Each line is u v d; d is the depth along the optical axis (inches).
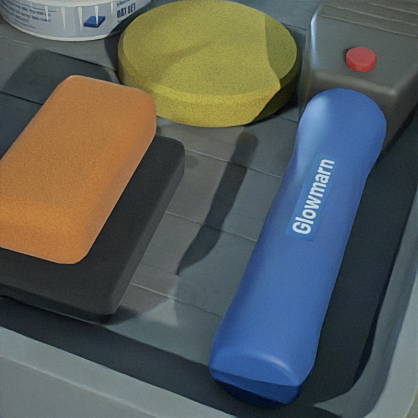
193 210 14.41
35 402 11.17
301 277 11.58
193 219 14.25
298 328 11.02
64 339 12.28
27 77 17.07
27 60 17.52
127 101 13.31
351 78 14.37
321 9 15.83
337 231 12.49
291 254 11.82
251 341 10.75
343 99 14.24
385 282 13.51
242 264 13.61
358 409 11.59
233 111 15.88
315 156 13.27
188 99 15.69
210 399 11.68
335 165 13.14
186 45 16.90
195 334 12.50
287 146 15.94
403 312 11.42
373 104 14.38
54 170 11.98
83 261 12.19
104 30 18.09
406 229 14.41
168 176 13.85
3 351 10.18
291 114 16.63
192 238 13.97
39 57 17.63
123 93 13.46
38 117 12.92
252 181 15.13
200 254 13.72
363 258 13.88
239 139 16.01
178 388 11.78
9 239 11.78
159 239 13.91
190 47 16.86
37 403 11.16
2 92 16.60
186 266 13.50
